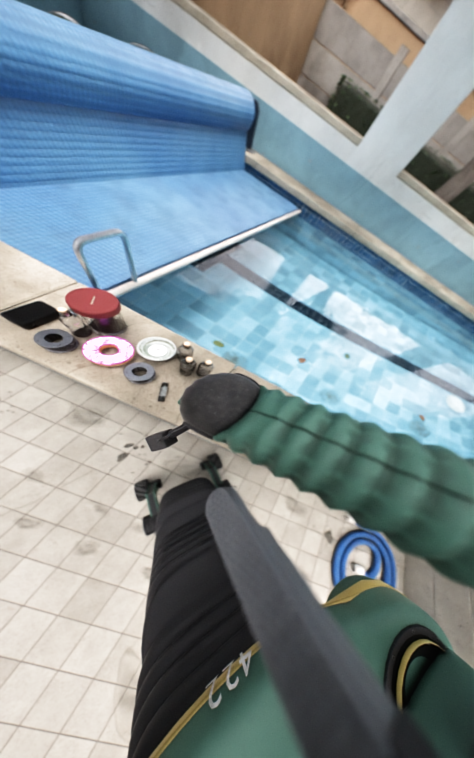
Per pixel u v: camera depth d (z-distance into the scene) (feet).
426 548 0.230
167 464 3.605
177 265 2.655
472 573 0.215
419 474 0.247
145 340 1.593
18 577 2.479
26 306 1.372
